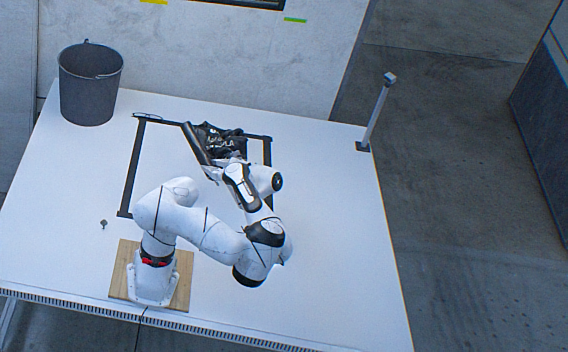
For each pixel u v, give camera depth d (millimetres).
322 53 3185
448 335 3298
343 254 2574
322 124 3206
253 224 2069
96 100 3002
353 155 3038
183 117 3193
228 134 3001
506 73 5213
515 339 3298
